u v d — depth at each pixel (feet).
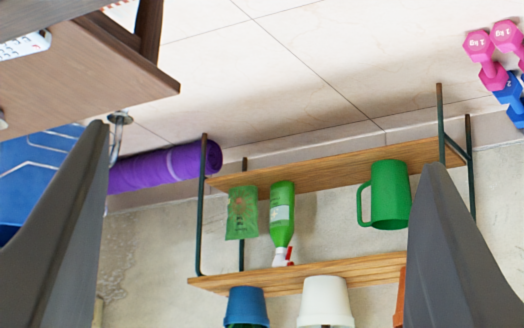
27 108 4.070
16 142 6.287
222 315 8.067
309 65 6.785
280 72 6.867
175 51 6.428
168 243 8.605
